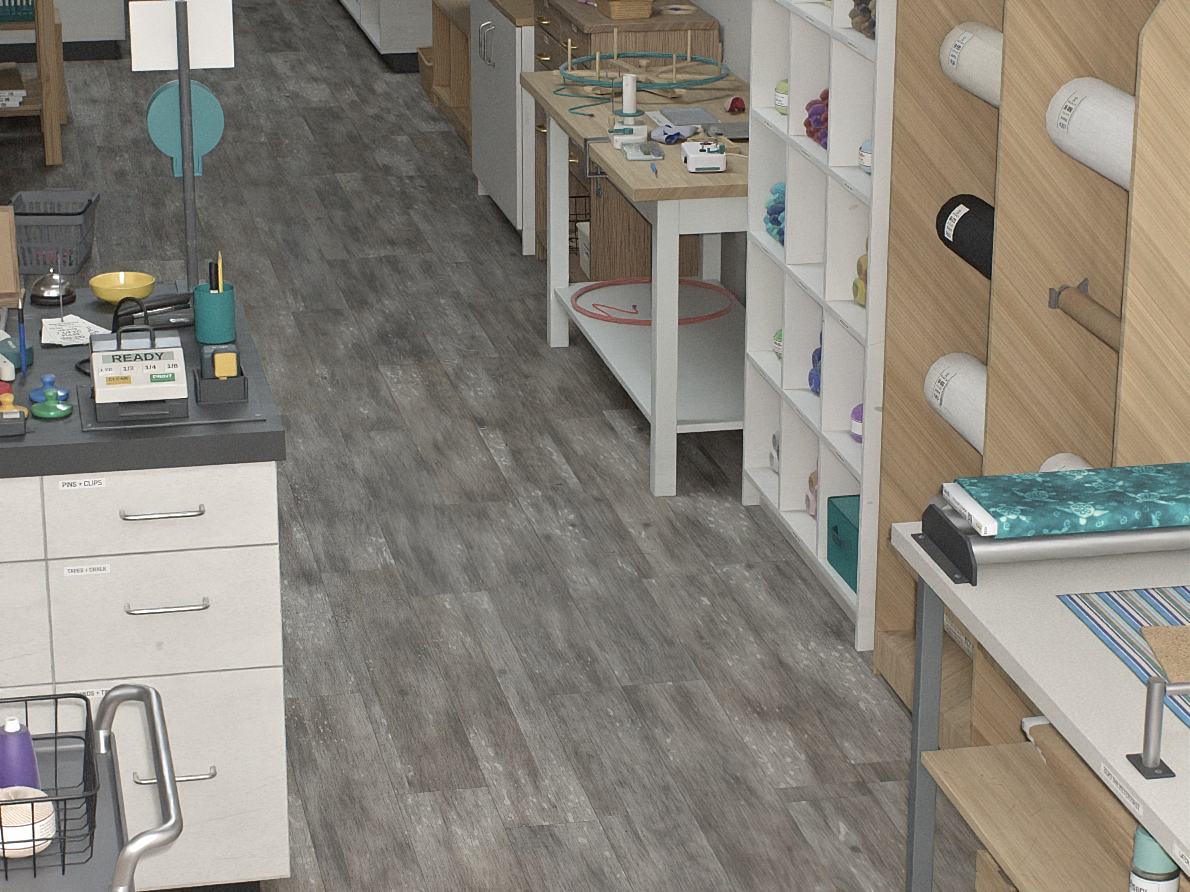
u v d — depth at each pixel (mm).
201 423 4754
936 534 4372
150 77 12310
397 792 5560
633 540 6897
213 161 10775
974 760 4508
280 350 8412
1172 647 3988
